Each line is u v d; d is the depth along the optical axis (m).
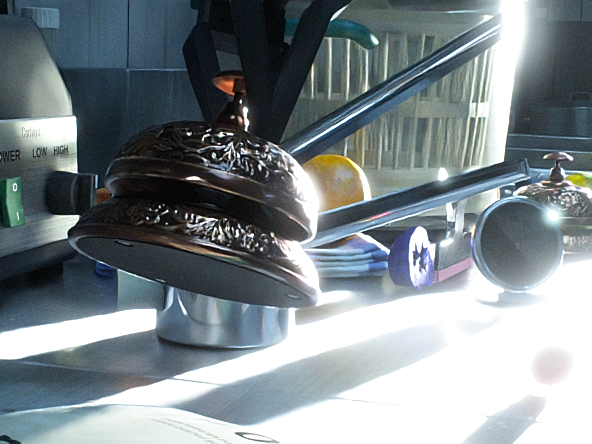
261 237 0.485
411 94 0.758
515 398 0.639
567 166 2.698
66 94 0.930
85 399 0.610
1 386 0.629
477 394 0.644
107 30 1.606
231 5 0.531
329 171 1.025
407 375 0.678
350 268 0.972
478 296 0.908
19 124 0.855
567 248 1.127
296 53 0.526
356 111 0.752
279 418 0.588
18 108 0.859
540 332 0.802
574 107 4.977
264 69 0.522
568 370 0.647
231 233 0.479
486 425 0.589
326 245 1.062
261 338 0.728
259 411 0.598
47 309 0.821
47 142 0.893
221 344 0.721
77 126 1.491
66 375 0.654
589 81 5.438
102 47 1.595
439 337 0.776
